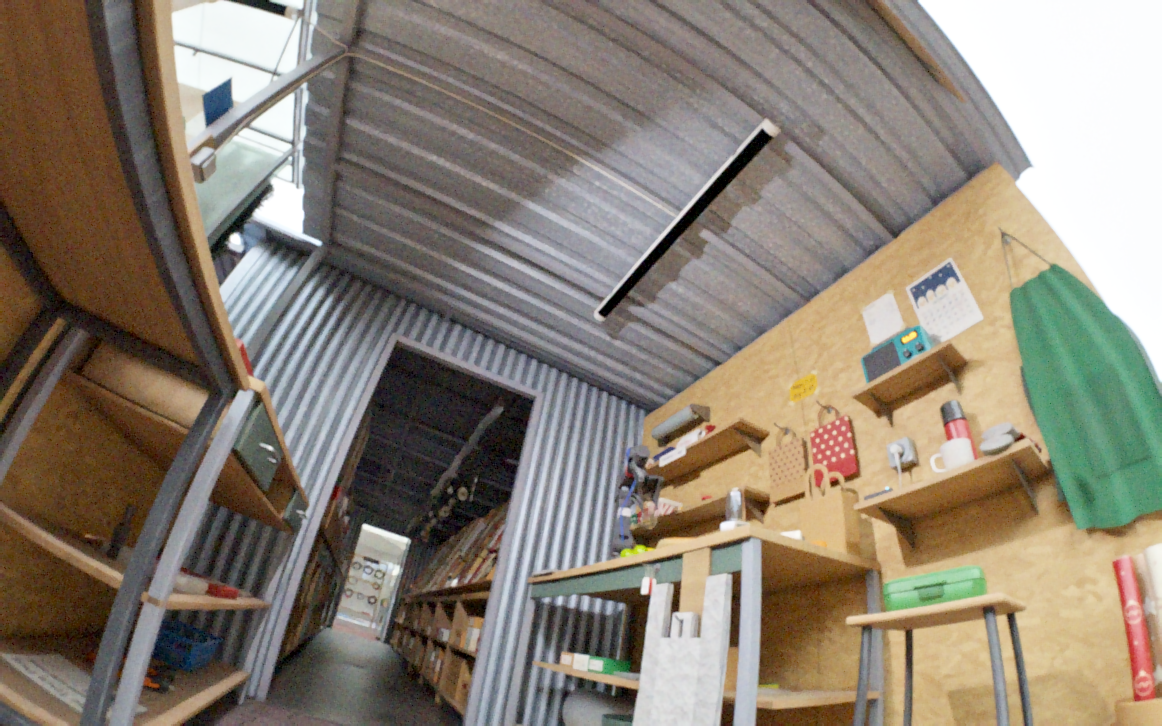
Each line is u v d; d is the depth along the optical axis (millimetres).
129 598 428
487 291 2363
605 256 2028
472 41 1288
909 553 1070
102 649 374
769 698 837
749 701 747
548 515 2377
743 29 1104
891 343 1282
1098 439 642
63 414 629
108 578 486
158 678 714
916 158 1285
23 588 521
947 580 639
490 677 1851
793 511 1557
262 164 1601
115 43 164
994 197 1086
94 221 349
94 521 808
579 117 1485
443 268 2269
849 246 1680
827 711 1065
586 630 2180
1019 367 898
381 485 5978
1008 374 948
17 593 499
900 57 991
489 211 1940
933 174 1300
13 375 426
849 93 1188
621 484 1925
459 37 1274
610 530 2507
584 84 1388
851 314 1616
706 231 1759
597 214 1842
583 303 2314
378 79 1425
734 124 1404
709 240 1793
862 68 1091
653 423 2820
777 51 1134
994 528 861
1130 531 532
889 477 1233
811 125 1327
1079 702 488
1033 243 932
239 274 2061
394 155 1721
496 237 1991
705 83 1257
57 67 182
